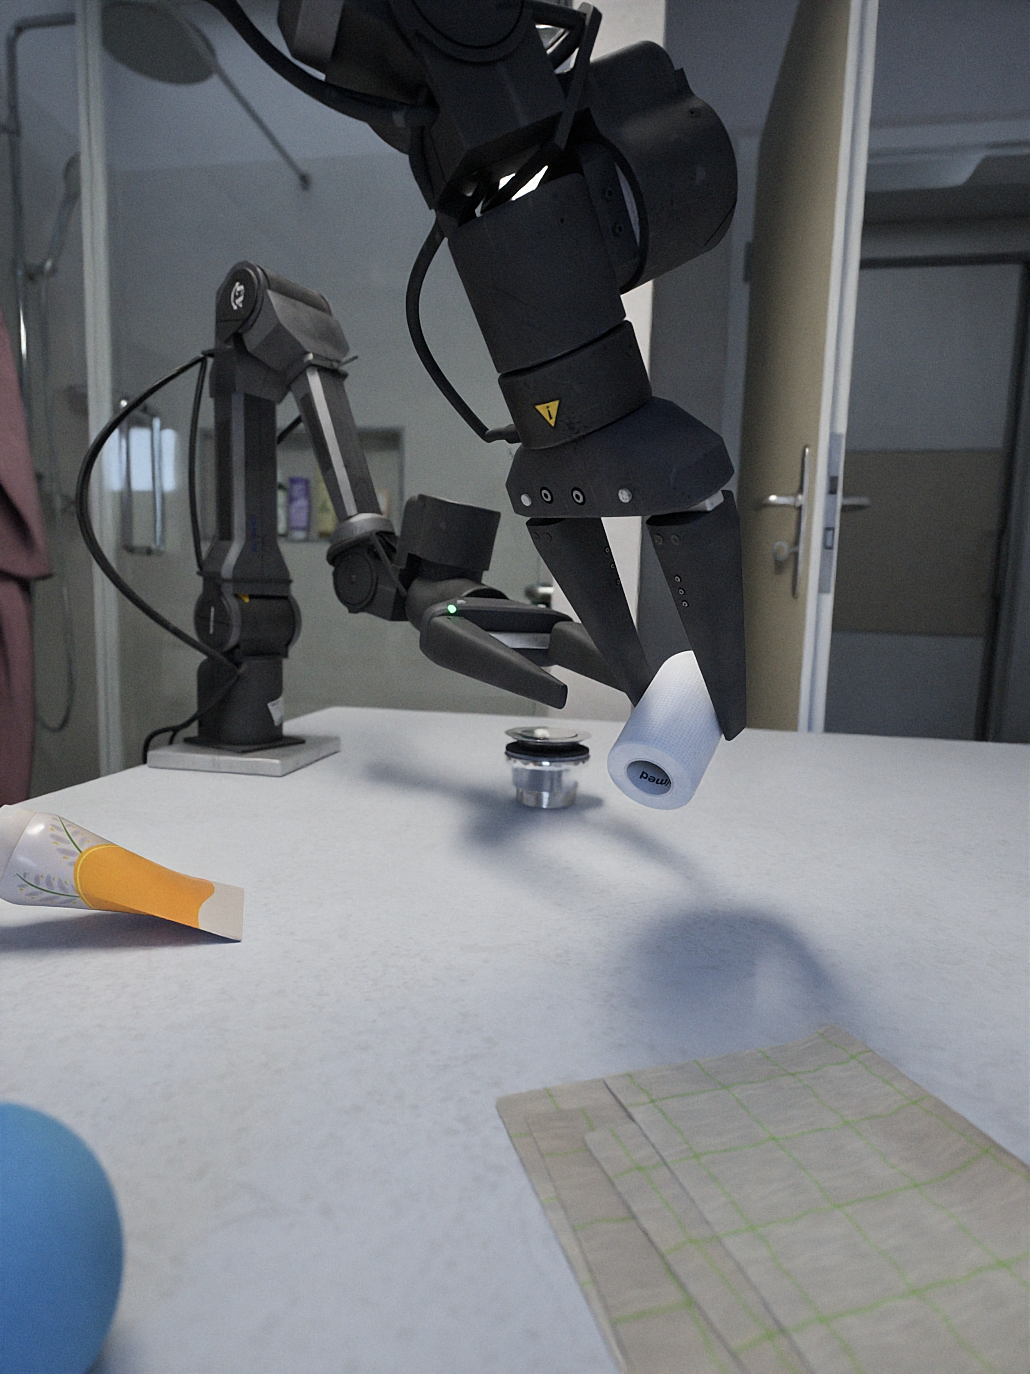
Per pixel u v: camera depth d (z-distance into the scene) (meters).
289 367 0.662
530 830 0.551
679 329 1.985
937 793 0.706
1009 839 0.564
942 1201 0.206
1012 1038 0.295
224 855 0.478
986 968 0.354
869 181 1.964
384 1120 0.238
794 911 0.415
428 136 0.271
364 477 0.659
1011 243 3.101
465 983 0.326
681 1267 0.184
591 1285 0.181
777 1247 0.189
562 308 0.280
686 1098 0.246
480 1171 0.218
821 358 1.122
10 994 0.306
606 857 0.496
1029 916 0.418
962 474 3.233
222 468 0.717
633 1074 0.261
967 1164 0.217
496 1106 0.244
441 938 0.369
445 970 0.337
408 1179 0.214
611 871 0.470
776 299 1.519
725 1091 0.250
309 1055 0.271
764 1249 0.188
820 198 1.176
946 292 3.169
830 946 0.373
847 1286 0.179
